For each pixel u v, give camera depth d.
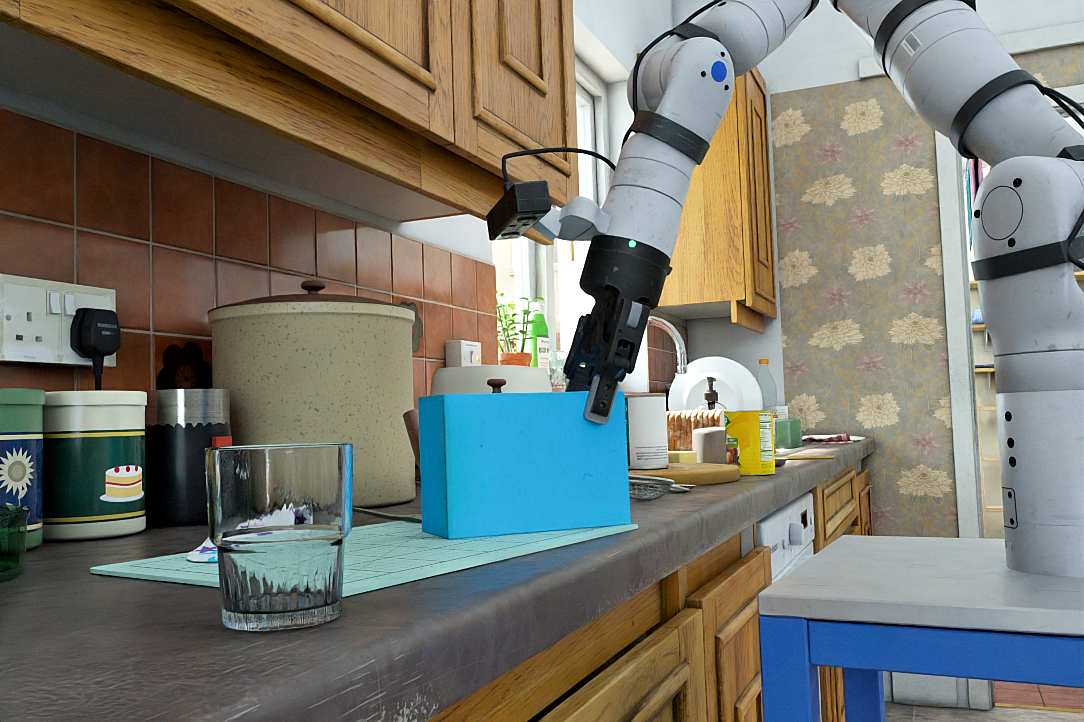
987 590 0.676
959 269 3.267
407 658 0.431
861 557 0.848
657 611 1.028
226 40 0.883
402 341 1.168
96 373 1.020
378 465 1.114
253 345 1.089
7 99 1.006
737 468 1.383
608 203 0.853
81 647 0.425
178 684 0.357
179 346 1.203
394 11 1.071
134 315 1.139
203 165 1.273
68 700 0.340
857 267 3.413
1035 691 3.369
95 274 1.089
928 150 3.337
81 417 0.863
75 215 1.071
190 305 1.225
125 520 0.882
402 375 1.163
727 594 1.160
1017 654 0.615
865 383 3.384
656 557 0.802
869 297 3.392
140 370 1.143
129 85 1.014
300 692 0.362
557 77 1.537
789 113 3.532
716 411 1.922
